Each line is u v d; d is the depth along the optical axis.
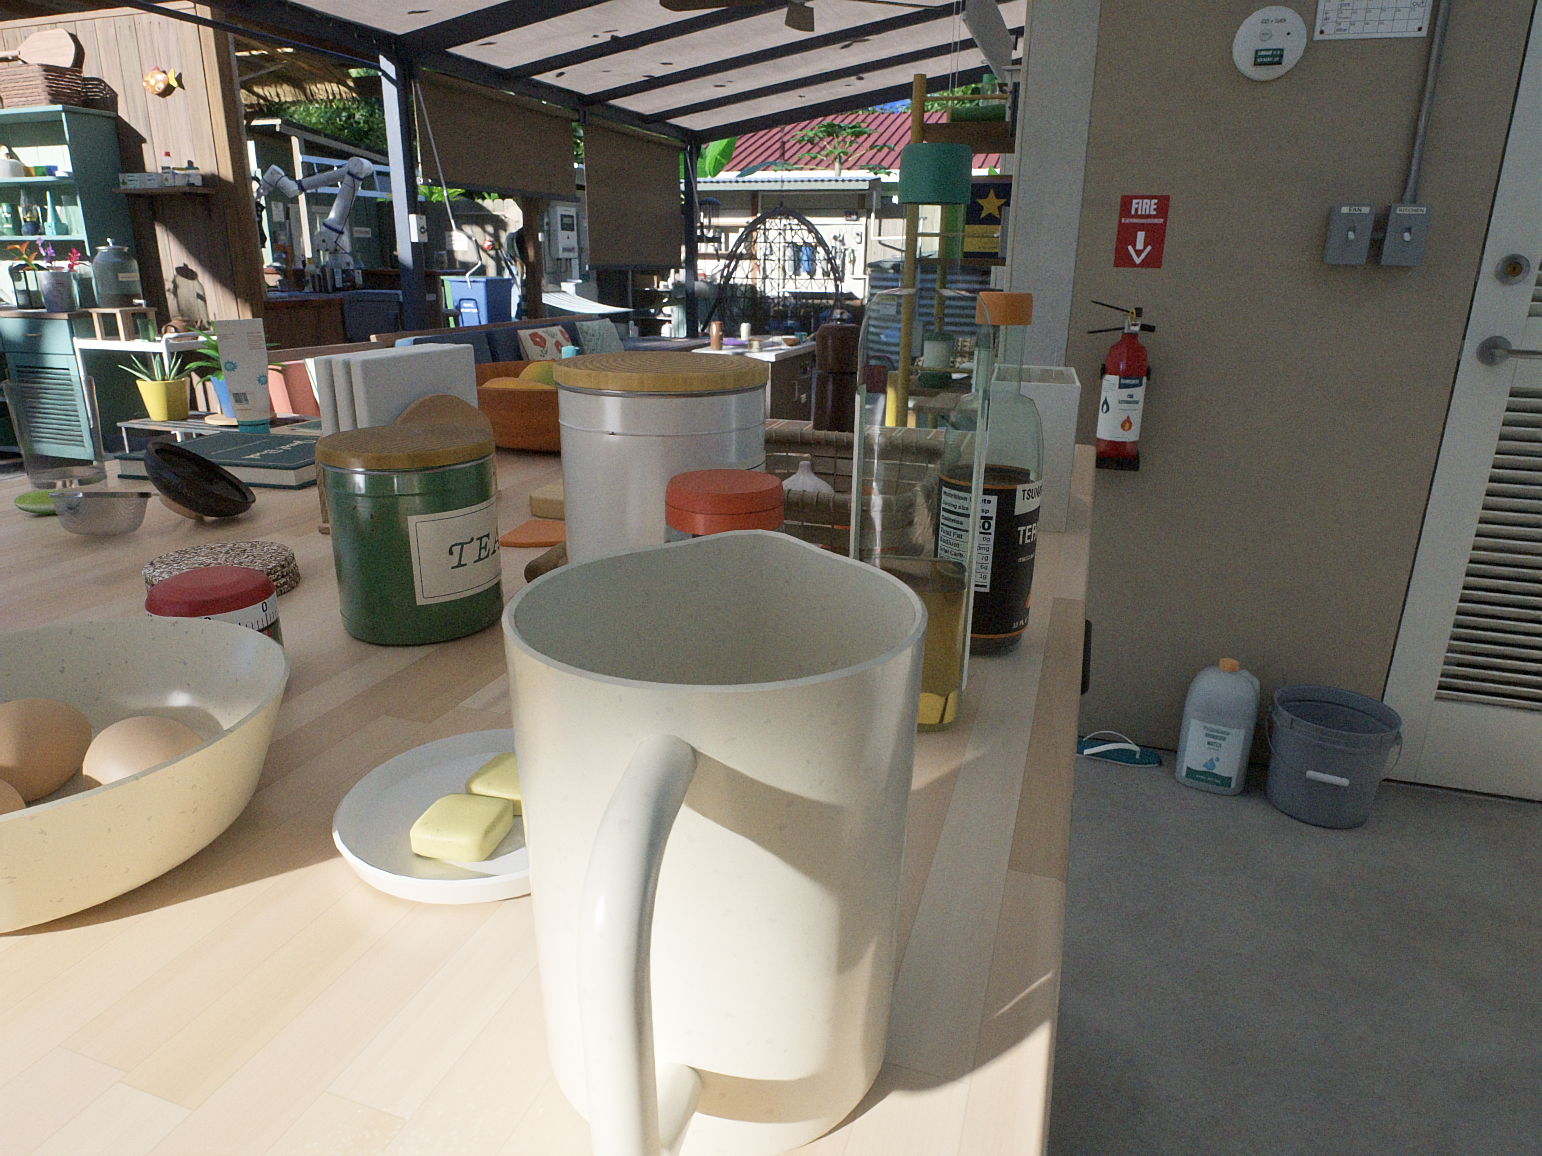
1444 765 2.172
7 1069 0.272
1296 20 1.832
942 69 6.373
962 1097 0.270
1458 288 1.901
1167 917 1.754
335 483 0.552
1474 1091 1.378
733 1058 0.232
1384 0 1.802
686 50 5.024
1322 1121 1.330
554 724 0.215
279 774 0.433
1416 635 2.112
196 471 0.869
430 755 0.430
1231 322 2.050
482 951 0.324
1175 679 2.311
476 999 0.303
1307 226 1.954
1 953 0.317
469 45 4.422
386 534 0.552
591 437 0.512
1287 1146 1.291
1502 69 1.777
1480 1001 1.552
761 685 0.201
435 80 4.466
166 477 0.791
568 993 0.244
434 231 11.571
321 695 0.511
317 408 3.660
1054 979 0.317
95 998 0.299
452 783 0.419
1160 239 2.047
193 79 4.670
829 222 10.928
